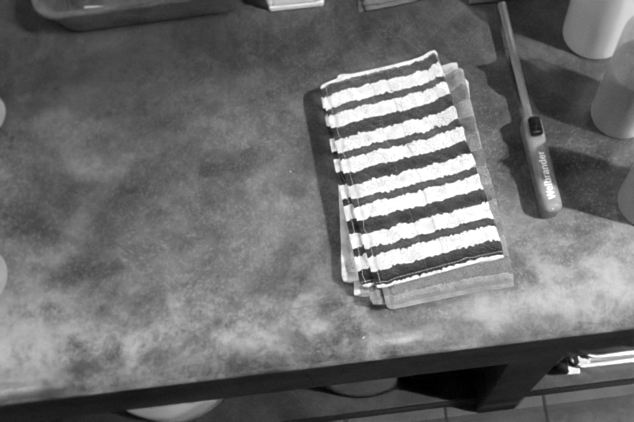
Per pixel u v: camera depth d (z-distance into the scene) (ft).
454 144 2.147
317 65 2.391
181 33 2.440
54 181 2.259
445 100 2.183
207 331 2.091
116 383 2.043
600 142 2.282
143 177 2.260
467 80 2.365
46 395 2.034
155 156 2.284
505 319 2.092
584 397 4.551
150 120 2.329
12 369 2.060
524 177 2.244
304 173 2.258
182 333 2.090
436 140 2.163
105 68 2.397
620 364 4.355
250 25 2.448
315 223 2.201
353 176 2.128
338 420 4.522
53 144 2.303
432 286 2.041
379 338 2.078
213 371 2.051
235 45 2.422
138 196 2.238
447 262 2.032
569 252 2.159
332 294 2.124
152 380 2.045
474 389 4.315
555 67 2.377
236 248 2.176
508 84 2.358
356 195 2.107
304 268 2.152
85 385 2.042
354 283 2.098
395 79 2.238
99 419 4.282
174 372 2.052
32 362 2.066
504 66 2.381
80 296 2.131
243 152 2.285
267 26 2.446
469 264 2.040
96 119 2.332
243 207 2.221
